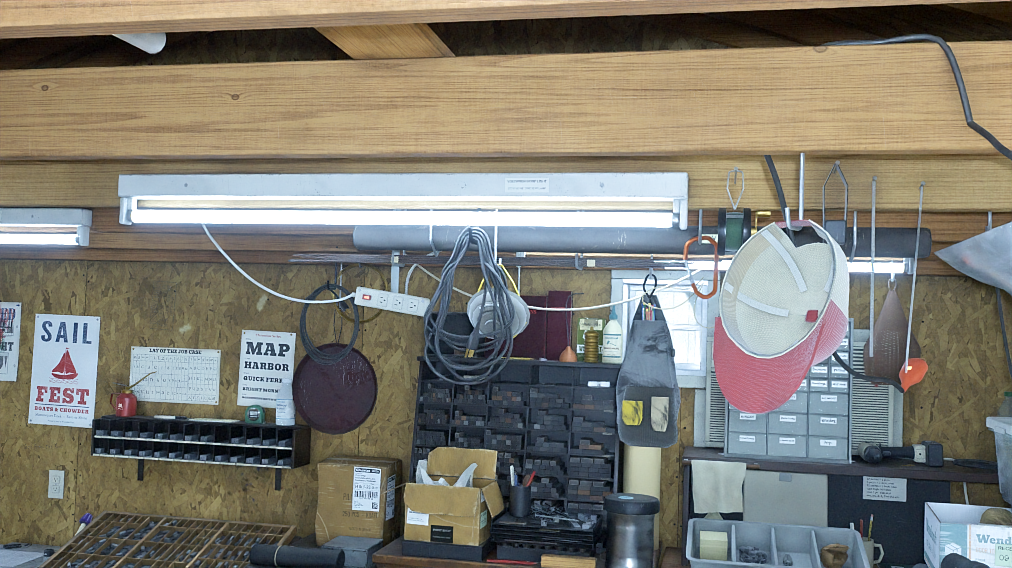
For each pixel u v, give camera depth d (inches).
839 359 59.80
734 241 71.49
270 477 149.89
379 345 147.21
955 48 49.25
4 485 159.68
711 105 51.68
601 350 138.15
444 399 136.59
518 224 76.86
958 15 105.14
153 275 155.80
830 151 50.77
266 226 108.90
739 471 122.05
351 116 55.97
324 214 80.11
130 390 153.37
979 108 48.87
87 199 86.61
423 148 54.96
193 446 149.77
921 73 49.53
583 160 77.34
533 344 140.34
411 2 30.03
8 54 146.98
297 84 56.78
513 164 78.53
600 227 79.59
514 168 78.49
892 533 130.20
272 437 147.89
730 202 74.76
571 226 80.21
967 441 129.24
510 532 121.24
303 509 148.50
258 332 151.45
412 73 55.32
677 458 137.08
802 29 122.53
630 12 29.72
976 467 119.20
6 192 88.41
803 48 50.82
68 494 157.11
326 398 134.20
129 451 149.12
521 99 53.89
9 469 159.63
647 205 76.09
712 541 120.69
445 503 121.07
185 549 139.64
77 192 86.86
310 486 148.44
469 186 77.07
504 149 53.96
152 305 155.58
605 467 129.72
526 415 136.06
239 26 32.39
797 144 50.65
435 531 122.52
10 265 161.46
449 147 54.64
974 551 87.43
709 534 122.09
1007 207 70.59
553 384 136.47
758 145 51.07
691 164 75.53
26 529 158.42
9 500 159.35
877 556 130.46
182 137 58.19
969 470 120.39
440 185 77.58
